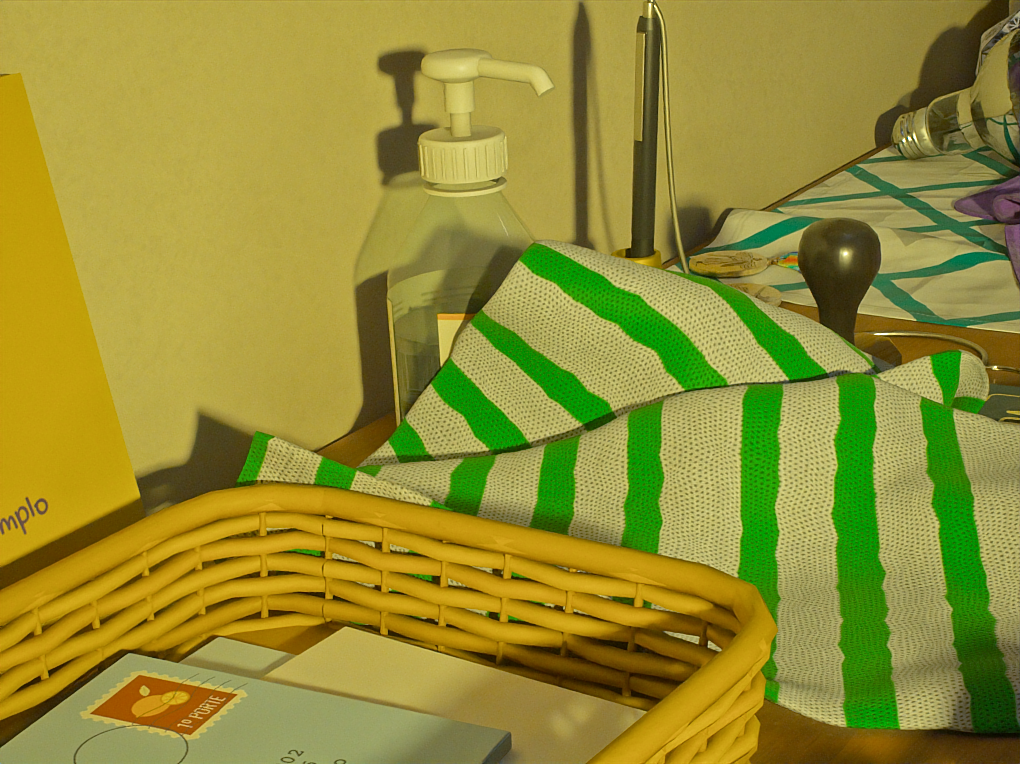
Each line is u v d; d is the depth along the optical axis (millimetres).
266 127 706
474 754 496
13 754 501
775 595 603
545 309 650
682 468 632
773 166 1065
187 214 676
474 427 688
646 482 636
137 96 649
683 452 634
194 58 669
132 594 564
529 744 510
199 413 695
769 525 626
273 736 507
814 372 667
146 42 649
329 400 757
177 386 683
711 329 652
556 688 537
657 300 651
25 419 583
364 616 586
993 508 615
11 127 586
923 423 654
